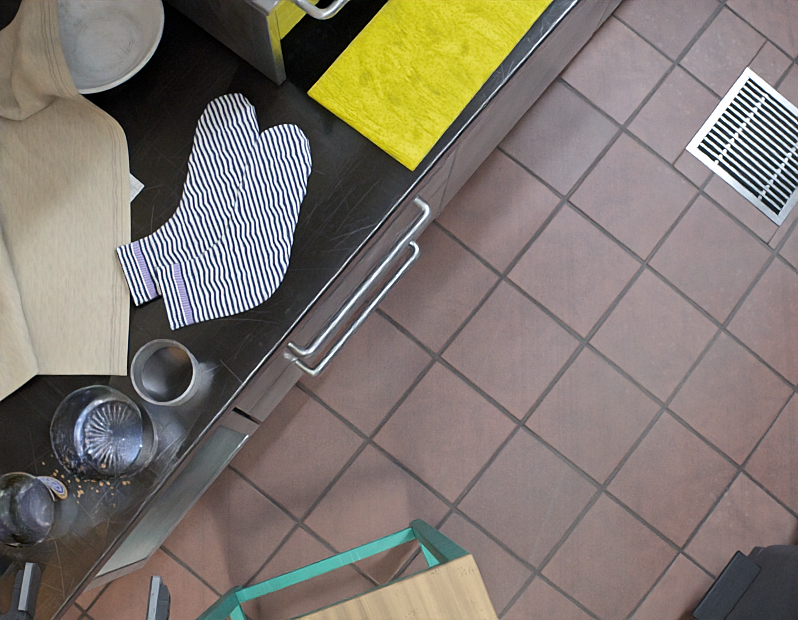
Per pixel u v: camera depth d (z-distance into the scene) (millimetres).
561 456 1884
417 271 1923
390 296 1913
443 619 991
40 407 942
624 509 1873
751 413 1914
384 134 996
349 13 1022
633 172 1977
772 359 1933
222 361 959
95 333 954
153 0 957
